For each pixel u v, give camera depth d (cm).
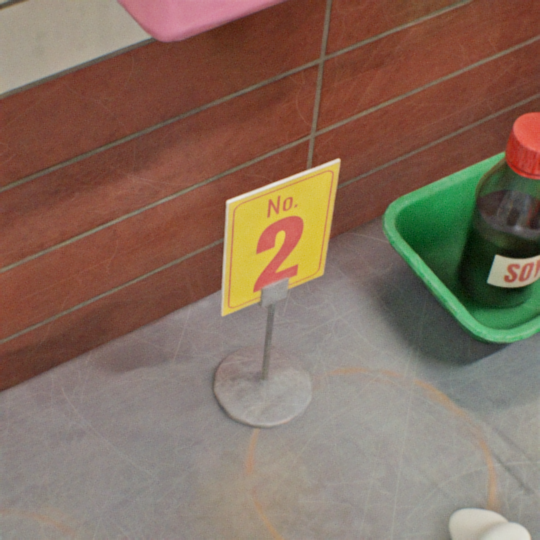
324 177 57.6
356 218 83.8
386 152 80.2
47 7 55.1
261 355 70.0
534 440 68.3
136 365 69.8
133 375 69.4
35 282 68.3
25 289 68.2
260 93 68.3
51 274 68.7
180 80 63.7
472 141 85.7
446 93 79.4
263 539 63.4
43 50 56.8
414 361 71.2
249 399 68.0
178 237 73.3
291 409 68.0
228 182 72.3
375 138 78.3
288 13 65.0
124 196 67.6
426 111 79.5
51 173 62.9
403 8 70.5
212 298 73.2
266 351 66.4
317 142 74.8
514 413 69.4
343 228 83.7
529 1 77.6
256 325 72.1
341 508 64.8
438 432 68.2
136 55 60.5
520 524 64.9
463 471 66.7
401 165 82.4
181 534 63.3
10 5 53.8
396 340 72.1
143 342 70.9
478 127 84.9
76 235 67.5
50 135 60.9
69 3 55.7
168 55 61.9
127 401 68.2
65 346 74.3
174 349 70.7
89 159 63.8
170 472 65.5
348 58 70.8
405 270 75.6
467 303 73.9
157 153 66.7
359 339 72.0
